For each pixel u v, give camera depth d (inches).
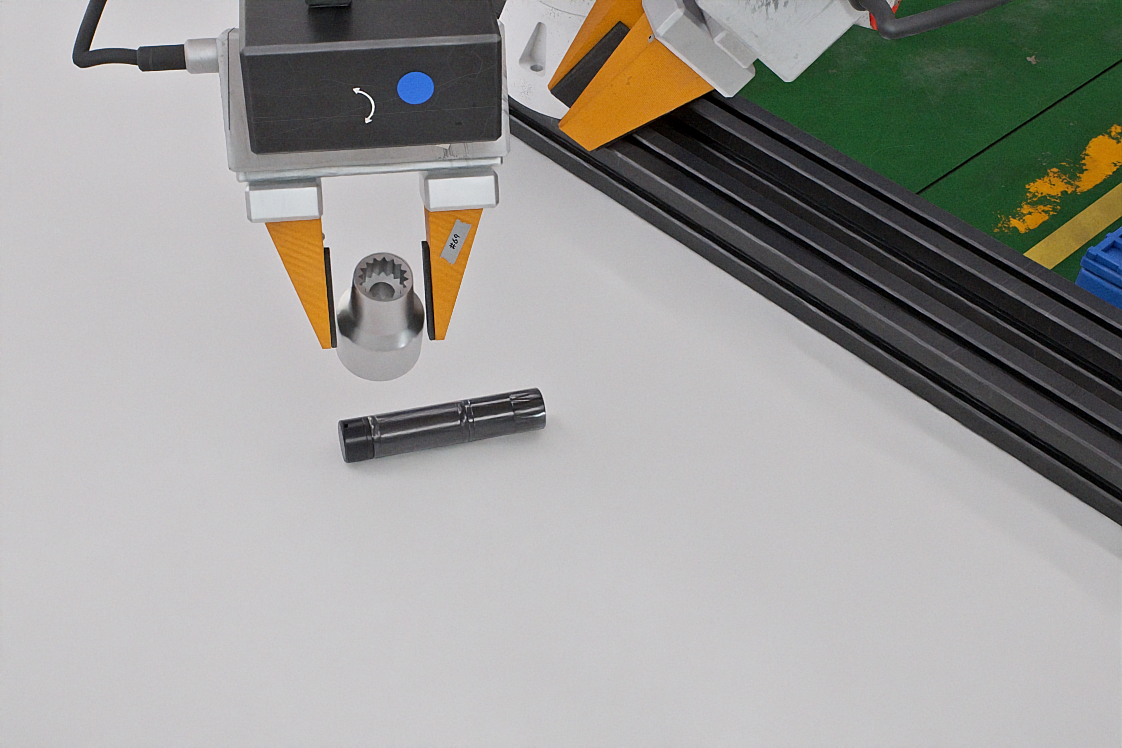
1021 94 112.81
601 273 41.20
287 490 35.21
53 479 35.15
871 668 32.33
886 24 15.80
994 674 32.35
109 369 37.79
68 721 30.60
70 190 42.81
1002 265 39.83
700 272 41.40
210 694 31.19
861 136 108.11
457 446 36.42
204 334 38.83
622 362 38.74
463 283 40.67
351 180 43.67
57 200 42.46
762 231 40.17
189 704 31.00
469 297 40.27
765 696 31.72
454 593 33.29
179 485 35.18
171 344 38.52
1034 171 105.97
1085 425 35.50
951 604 33.64
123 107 45.77
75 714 30.72
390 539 34.30
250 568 33.55
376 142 16.60
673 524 34.96
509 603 33.16
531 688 31.62
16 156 43.82
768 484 35.96
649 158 42.28
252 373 37.90
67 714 30.71
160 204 42.53
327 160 19.90
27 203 42.31
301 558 33.80
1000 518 35.51
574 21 41.65
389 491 35.32
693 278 41.21
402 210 42.79
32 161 43.69
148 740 30.37
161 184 43.17
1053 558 34.71
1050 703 31.89
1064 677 32.37
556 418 37.22
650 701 31.51
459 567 33.81
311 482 35.41
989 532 35.18
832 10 17.60
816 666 32.31
